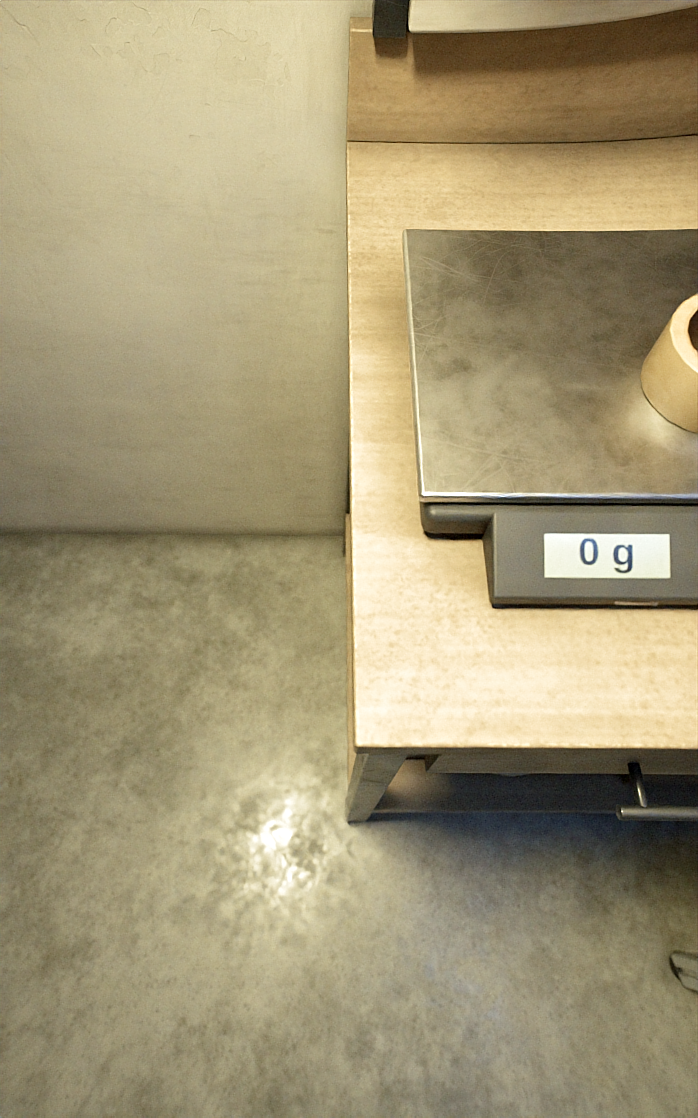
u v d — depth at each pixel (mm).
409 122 688
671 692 448
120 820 1234
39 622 1402
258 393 1081
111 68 673
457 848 1231
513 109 682
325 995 1125
